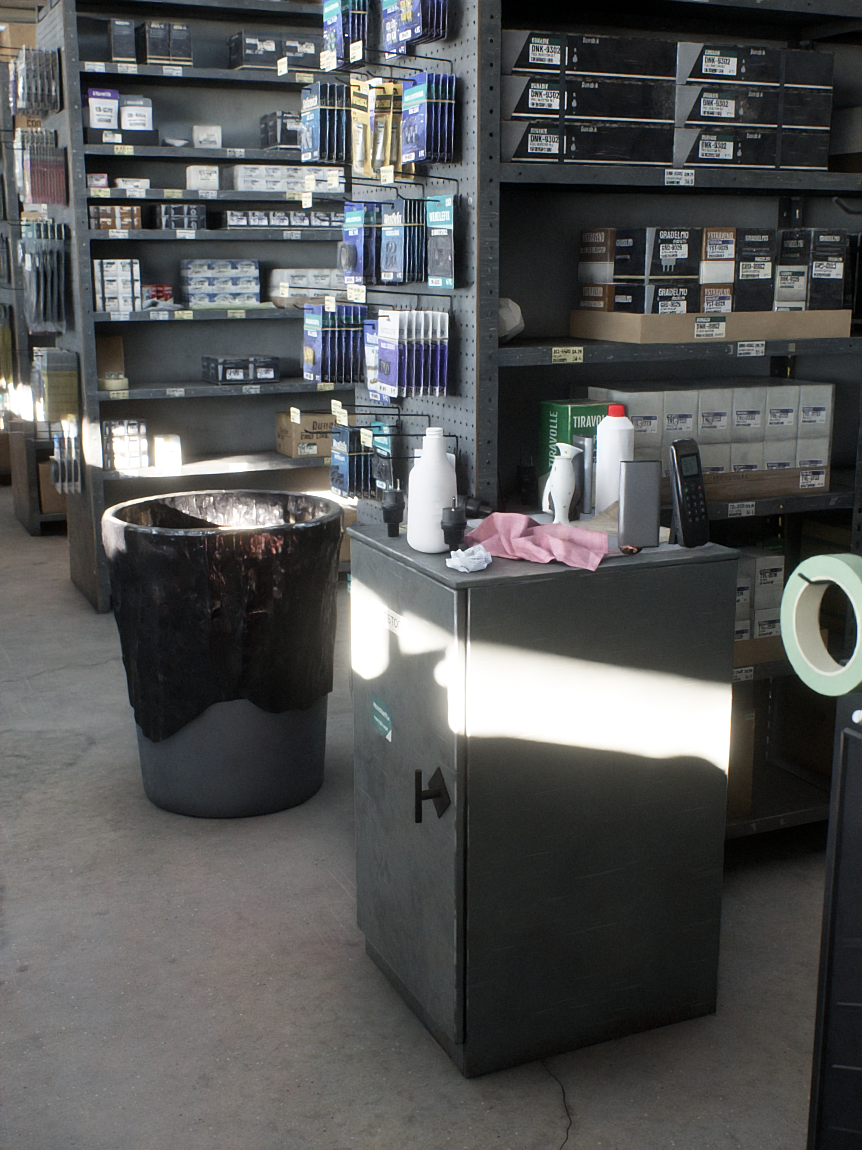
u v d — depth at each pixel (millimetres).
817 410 2790
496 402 2448
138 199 5066
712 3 2463
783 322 2680
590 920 2194
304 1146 1997
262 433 5452
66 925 2665
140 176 5054
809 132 2632
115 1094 2123
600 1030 2250
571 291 2802
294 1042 2263
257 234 4977
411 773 2199
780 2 2520
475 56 2305
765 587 2812
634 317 2566
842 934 1188
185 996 2406
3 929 2649
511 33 2343
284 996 2405
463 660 2001
